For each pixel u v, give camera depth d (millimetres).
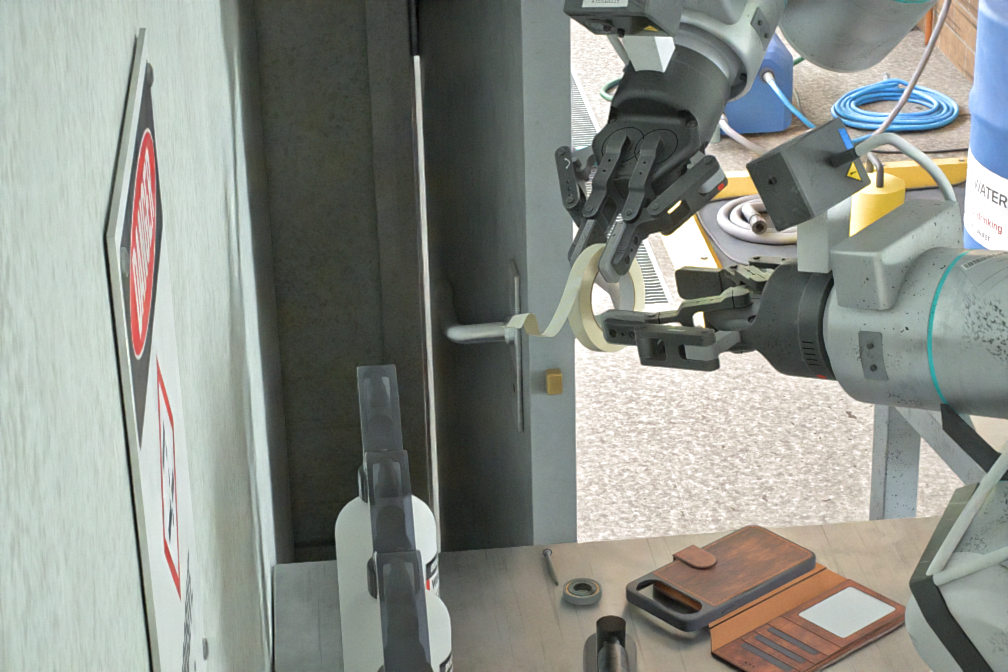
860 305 1303
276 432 2364
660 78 1531
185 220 926
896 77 5758
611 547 1834
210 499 976
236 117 1707
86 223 519
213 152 1247
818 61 1651
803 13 1624
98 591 492
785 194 1327
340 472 2946
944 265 1295
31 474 394
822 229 1344
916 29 6131
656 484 3805
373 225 2805
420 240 2820
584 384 4165
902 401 1324
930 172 1339
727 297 1401
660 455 3900
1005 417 1286
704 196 1508
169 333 733
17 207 399
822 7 1603
